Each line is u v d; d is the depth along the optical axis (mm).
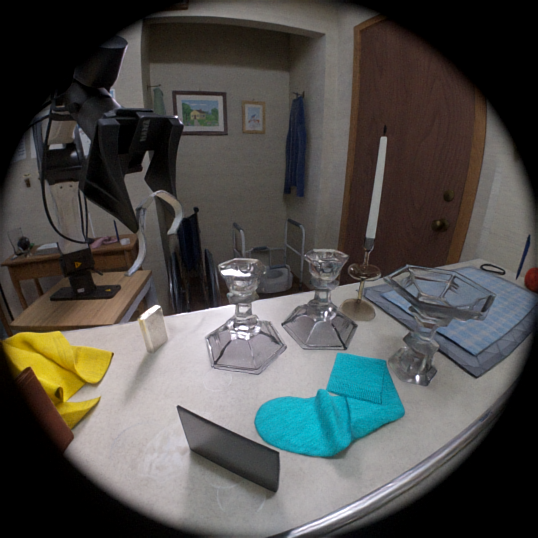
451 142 957
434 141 1036
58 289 686
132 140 262
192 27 1685
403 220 1294
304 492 200
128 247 1315
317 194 1934
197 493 197
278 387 316
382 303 495
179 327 434
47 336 369
